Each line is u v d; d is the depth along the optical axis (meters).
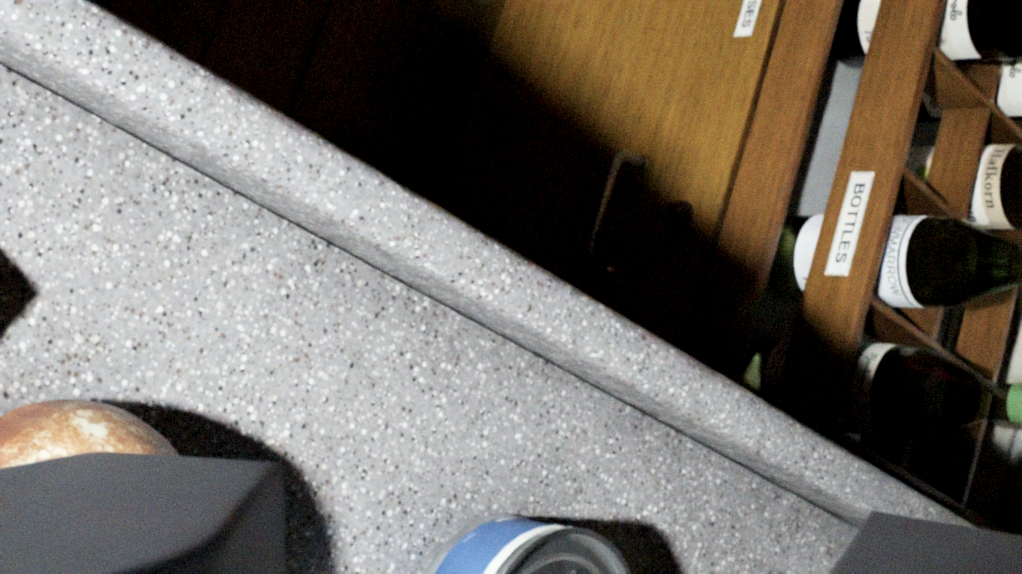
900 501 0.795
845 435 1.307
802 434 0.738
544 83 1.670
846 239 1.339
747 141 1.456
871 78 1.387
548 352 0.654
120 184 0.530
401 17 1.808
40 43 0.479
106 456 0.094
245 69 1.670
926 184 1.459
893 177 1.334
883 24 1.400
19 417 0.491
